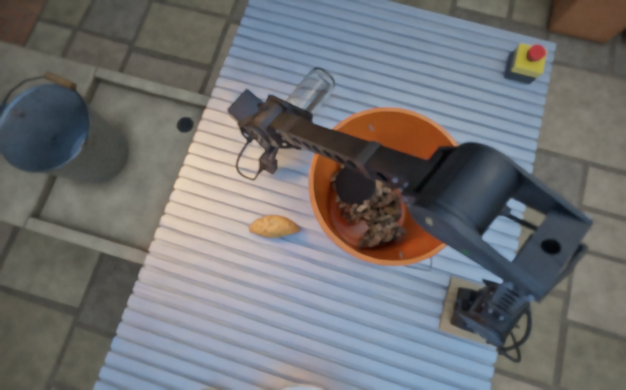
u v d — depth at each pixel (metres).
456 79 0.879
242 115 0.663
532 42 0.898
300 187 0.839
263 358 0.750
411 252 0.577
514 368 1.436
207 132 0.863
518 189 0.326
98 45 1.772
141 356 0.754
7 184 1.085
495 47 0.900
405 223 0.791
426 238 0.607
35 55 1.177
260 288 0.792
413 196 0.329
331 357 0.750
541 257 0.296
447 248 0.793
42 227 1.056
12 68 1.168
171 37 1.776
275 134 0.586
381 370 0.742
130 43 1.777
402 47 0.913
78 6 1.821
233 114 0.662
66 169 0.916
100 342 1.478
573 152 1.624
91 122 0.905
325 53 0.899
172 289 0.794
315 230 0.806
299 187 0.839
